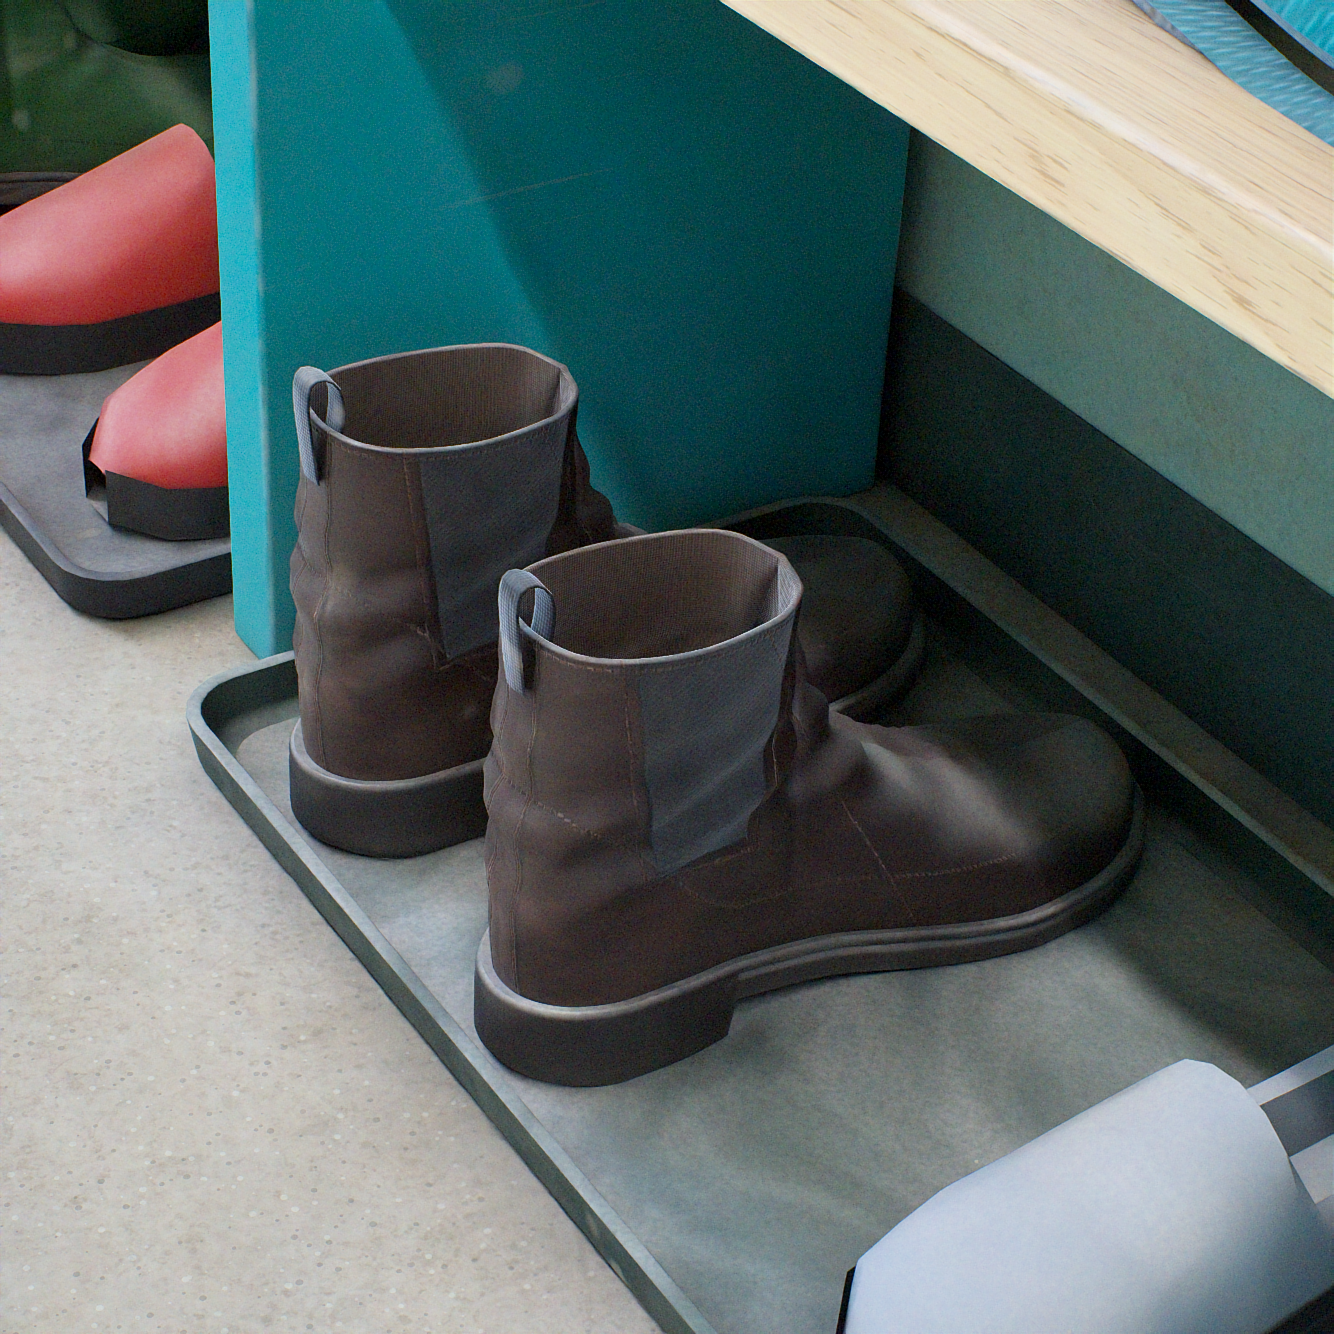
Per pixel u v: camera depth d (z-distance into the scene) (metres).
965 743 1.170
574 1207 1.022
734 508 1.392
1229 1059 1.113
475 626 1.138
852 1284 0.970
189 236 1.479
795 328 1.353
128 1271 1.009
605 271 1.275
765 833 1.069
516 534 1.127
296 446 1.233
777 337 1.350
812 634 1.245
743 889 1.076
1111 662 1.329
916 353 1.394
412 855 1.186
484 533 1.118
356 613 1.118
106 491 1.386
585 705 0.988
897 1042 1.112
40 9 1.563
